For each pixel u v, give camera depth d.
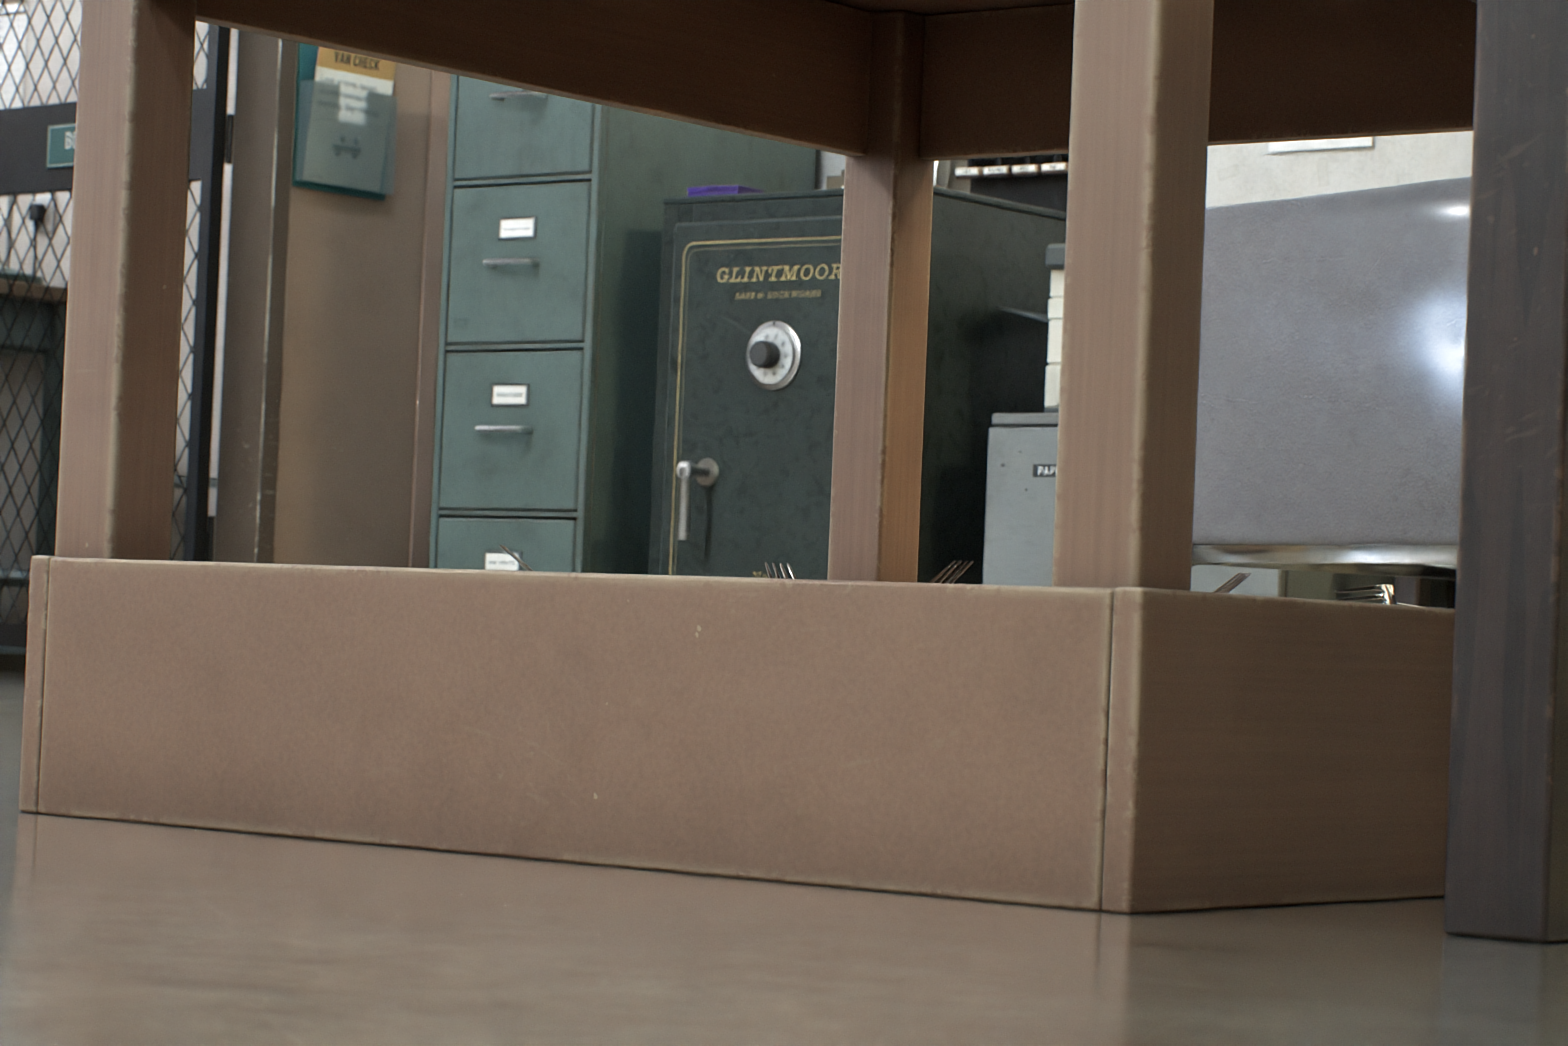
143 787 2.742
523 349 7.201
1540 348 2.139
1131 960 1.885
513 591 2.530
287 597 2.661
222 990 1.538
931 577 6.726
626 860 2.457
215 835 2.628
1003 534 6.578
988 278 6.848
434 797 2.565
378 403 7.778
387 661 2.598
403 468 7.838
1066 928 2.085
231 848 2.488
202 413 7.565
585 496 7.074
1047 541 6.520
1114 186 2.265
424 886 2.203
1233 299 4.780
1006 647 2.281
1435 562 4.493
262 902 2.025
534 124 7.195
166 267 2.835
